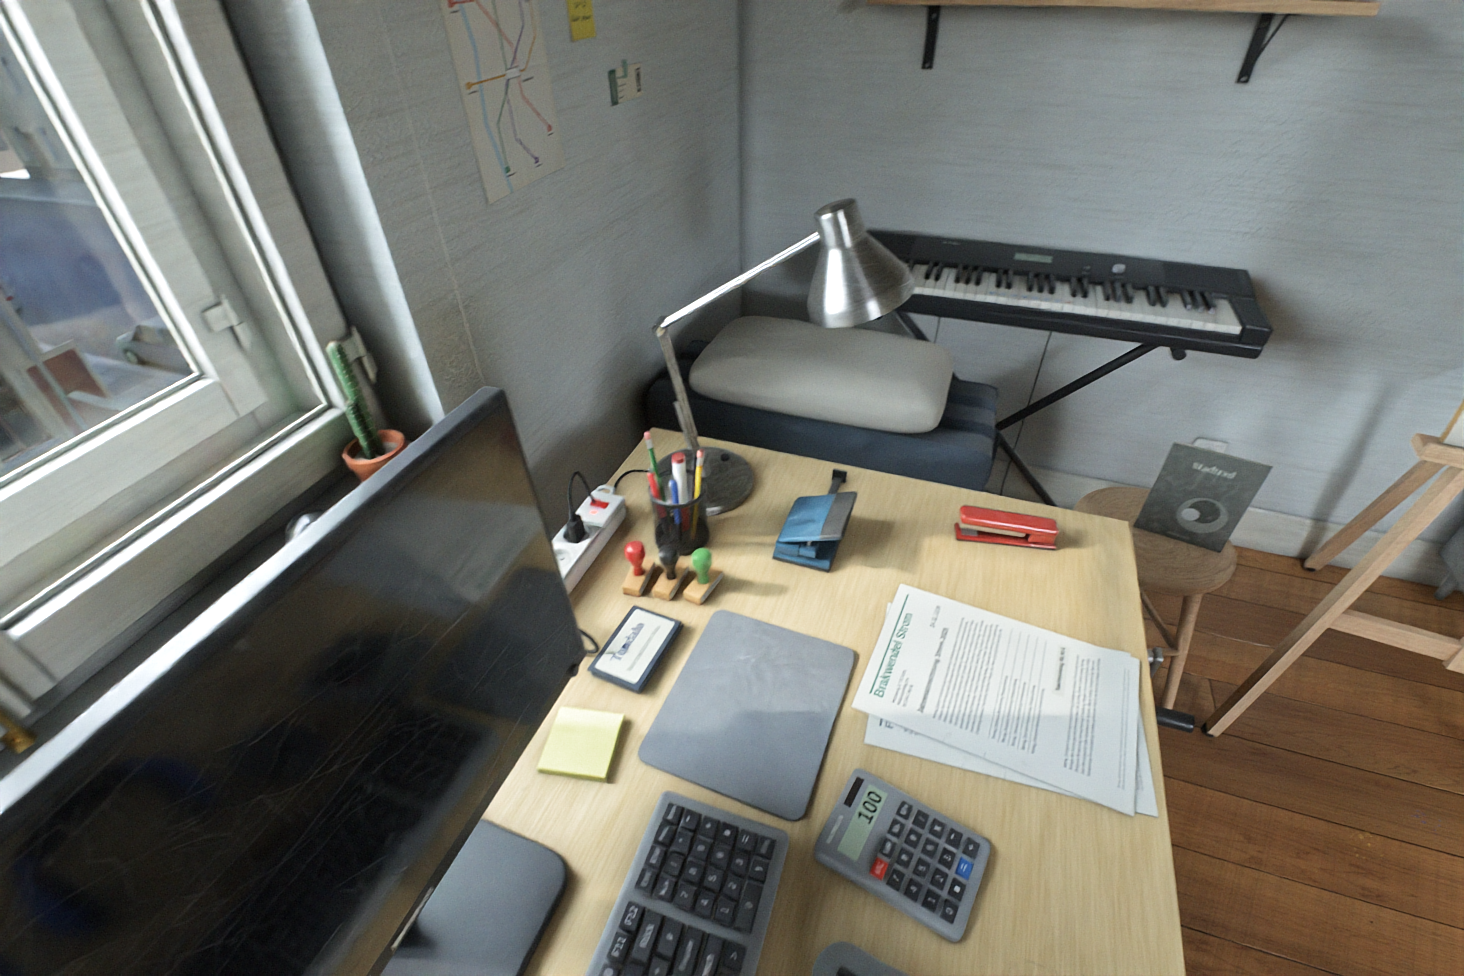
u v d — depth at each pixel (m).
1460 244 1.374
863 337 1.427
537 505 0.558
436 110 0.813
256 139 0.690
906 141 1.652
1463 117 1.255
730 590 0.904
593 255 1.223
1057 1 1.236
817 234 0.802
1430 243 1.393
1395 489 1.549
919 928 0.584
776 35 1.611
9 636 0.584
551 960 0.571
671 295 1.581
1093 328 1.435
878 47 1.551
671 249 1.529
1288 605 1.788
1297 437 1.737
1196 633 1.726
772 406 1.377
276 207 0.728
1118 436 1.917
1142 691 0.764
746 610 0.876
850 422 1.335
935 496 1.046
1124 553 0.938
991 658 0.802
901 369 1.315
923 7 1.473
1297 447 1.753
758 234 1.937
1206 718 1.534
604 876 0.625
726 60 1.592
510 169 0.962
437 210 0.851
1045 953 0.565
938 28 1.487
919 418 1.270
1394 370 1.562
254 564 0.808
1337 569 1.886
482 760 0.545
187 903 0.324
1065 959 0.561
